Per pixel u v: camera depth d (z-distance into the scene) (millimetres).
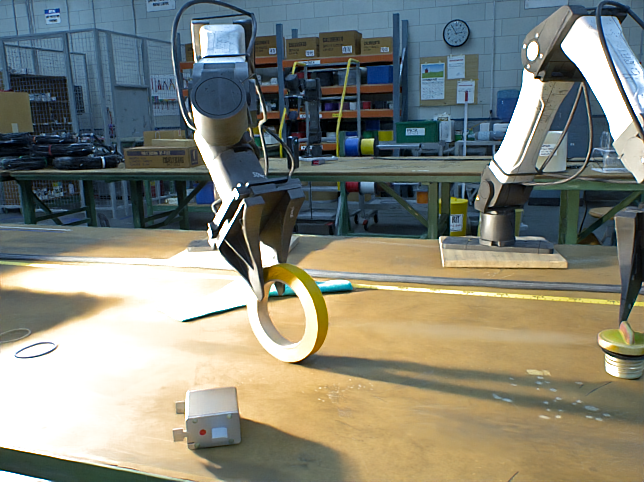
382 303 860
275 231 667
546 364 638
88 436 522
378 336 734
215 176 667
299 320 800
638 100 730
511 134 1001
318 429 521
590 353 663
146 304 891
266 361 670
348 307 847
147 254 1224
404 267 1056
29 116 3976
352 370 639
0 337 772
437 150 7236
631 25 6823
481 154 7081
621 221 637
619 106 754
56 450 501
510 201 1059
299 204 647
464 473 451
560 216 3287
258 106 721
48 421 550
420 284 949
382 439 502
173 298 917
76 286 1001
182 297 920
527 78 929
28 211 3737
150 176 3185
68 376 647
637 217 644
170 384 619
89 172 3311
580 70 825
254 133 7967
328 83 7561
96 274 1076
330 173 2853
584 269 1005
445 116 7443
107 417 554
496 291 900
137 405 576
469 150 7114
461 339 715
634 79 750
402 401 567
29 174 3450
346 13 7837
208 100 610
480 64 7435
